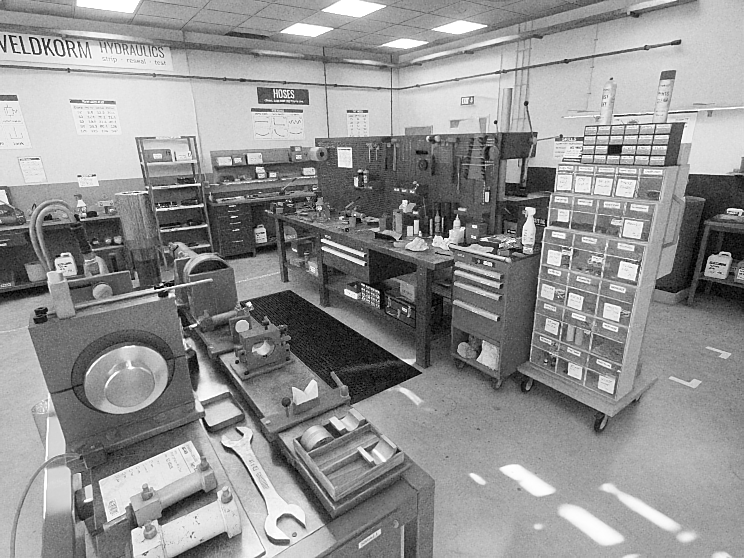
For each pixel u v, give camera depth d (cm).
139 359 106.4
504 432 254.9
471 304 292.8
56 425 126.6
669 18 439.7
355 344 366.7
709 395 285.5
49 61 495.7
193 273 186.2
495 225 340.4
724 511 198.6
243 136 651.0
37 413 205.4
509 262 253.3
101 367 101.7
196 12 489.7
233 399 136.4
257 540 82.0
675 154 213.1
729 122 418.2
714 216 406.0
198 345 175.1
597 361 252.2
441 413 273.9
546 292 270.8
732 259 412.1
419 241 336.1
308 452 100.3
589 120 527.0
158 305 110.7
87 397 101.7
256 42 627.8
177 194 616.1
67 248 553.6
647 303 237.7
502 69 611.0
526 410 274.7
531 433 253.5
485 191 325.1
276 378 137.7
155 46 553.3
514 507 203.5
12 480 227.7
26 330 413.1
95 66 523.5
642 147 214.8
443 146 354.3
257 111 653.4
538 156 593.9
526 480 219.2
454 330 314.7
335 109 731.7
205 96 605.4
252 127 655.6
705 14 415.7
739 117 411.4
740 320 396.1
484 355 297.4
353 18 529.0
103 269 188.0
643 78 470.1
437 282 437.6
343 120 746.2
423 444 246.7
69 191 539.6
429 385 305.0
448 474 224.3
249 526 85.1
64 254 516.6
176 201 617.6
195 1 450.5
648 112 432.5
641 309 234.5
